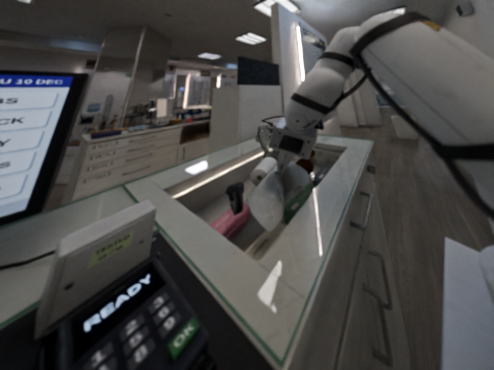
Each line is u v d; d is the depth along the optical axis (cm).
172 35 356.1
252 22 313.8
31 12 241.7
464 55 11.8
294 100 27.1
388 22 15.4
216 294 20.1
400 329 48.5
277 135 35.7
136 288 18.5
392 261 84.8
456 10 259.9
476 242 92.5
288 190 37.4
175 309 16.5
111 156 125.4
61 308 18.0
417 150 231.0
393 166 187.6
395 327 45.1
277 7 167.0
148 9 250.3
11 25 276.3
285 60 153.6
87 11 246.9
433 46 12.8
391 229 104.0
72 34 324.2
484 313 17.4
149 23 295.5
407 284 74.6
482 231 99.2
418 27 14.1
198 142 179.8
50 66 352.1
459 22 260.9
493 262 17.4
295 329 16.5
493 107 10.1
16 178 25.4
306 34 191.9
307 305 18.6
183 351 13.7
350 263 31.7
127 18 273.8
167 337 14.6
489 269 16.8
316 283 20.7
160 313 16.1
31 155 26.8
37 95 28.7
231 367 14.5
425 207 121.4
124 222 23.5
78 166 119.9
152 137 145.7
